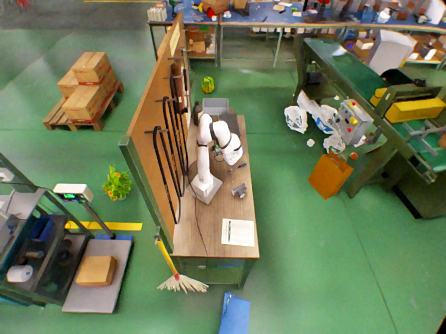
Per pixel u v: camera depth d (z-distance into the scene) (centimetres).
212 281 166.8
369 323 163.2
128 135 58.4
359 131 203.0
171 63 107.1
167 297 174.3
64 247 187.5
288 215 222.1
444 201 187.8
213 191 141.1
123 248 189.5
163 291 177.0
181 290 177.6
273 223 216.4
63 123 295.1
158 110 85.3
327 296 175.0
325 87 319.5
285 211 225.0
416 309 168.3
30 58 452.1
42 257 149.2
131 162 60.9
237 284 180.8
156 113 82.6
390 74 221.7
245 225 127.4
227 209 134.2
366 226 214.2
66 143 288.4
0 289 131.8
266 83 389.5
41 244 155.0
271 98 358.8
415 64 441.6
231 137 113.7
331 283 181.2
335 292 176.8
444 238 205.5
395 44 295.0
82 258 183.7
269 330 160.6
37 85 382.7
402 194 231.1
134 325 162.1
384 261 192.6
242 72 415.2
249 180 148.5
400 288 178.4
